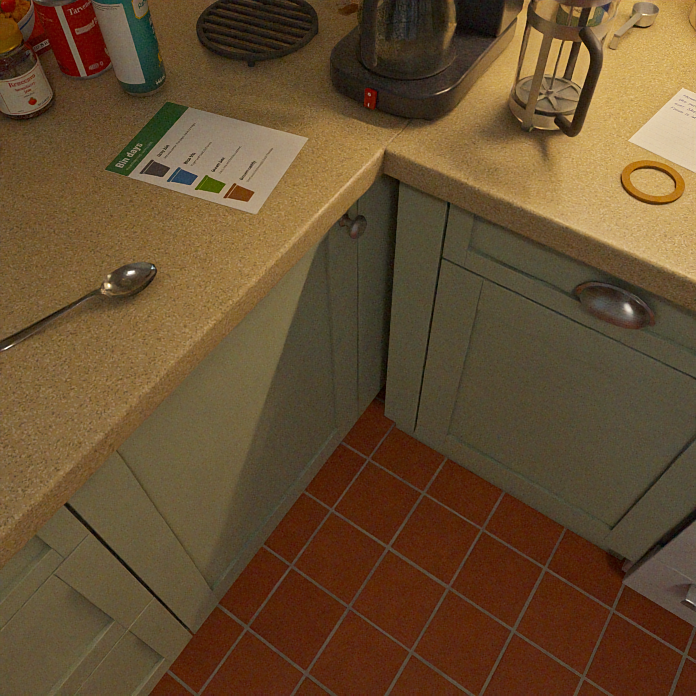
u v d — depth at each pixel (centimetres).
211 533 107.9
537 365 104.2
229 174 81.2
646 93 89.5
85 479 62.3
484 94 89.9
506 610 138.2
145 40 84.4
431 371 122.5
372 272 111.8
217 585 120.1
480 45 89.5
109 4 79.3
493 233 89.7
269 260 73.2
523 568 143.1
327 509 151.2
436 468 156.5
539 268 89.2
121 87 89.8
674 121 86.0
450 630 136.1
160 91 91.2
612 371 93.9
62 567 73.6
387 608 138.7
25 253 74.2
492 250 92.1
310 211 77.4
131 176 81.2
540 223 77.3
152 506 84.7
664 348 85.1
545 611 138.0
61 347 66.8
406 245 101.0
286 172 81.4
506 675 131.2
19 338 67.0
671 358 85.6
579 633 135.4
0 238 75.6
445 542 146.5
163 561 95.4
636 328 82.9
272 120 87.2
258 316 86.5
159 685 131.0
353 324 115.9
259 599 140.1
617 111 87.4
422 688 130.1
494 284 95.6
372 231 103.4
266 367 95.9
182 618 112.7
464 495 152.7
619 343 89.3
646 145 83.3
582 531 131.7
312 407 120.5
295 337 99.6
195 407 83.7
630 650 133.5
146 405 65.2
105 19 81.1
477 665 132.3
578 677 130.8
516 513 150.1
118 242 75.0
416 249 100.3
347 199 81.4
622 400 98.2
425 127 86.0
